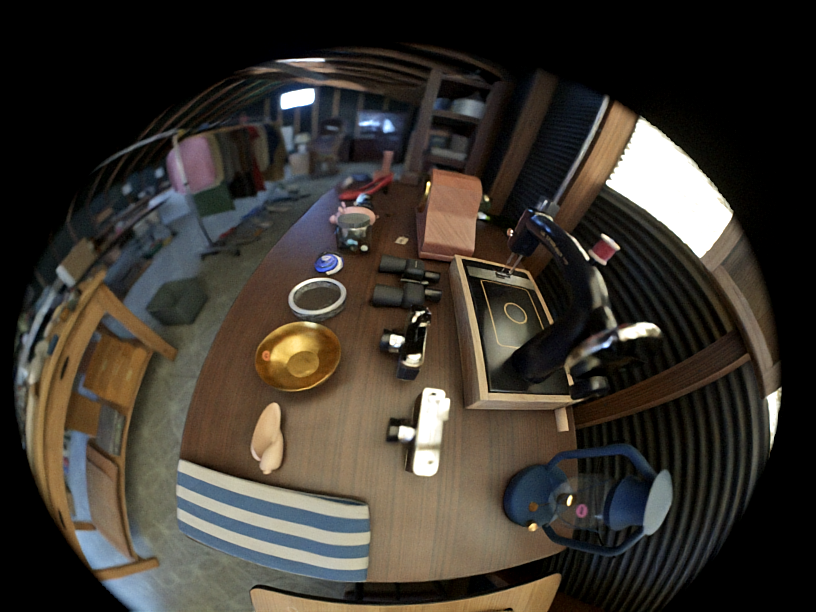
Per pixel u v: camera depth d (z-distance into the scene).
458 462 0.343
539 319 0.418
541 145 0.398
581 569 0.252
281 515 0.247
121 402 0.648
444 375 0.409
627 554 0.166
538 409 0.397
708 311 0.124
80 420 0.420
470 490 0.323
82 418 0.443
